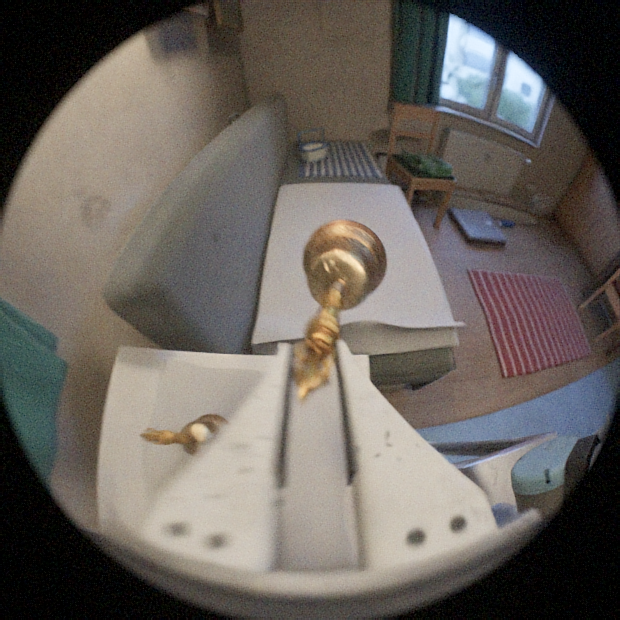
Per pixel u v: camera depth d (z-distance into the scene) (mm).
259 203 876
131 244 329
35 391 119
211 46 615
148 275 295
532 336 1062
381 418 59
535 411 821
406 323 687
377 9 599
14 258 164
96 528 197
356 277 154
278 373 80
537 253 1480
